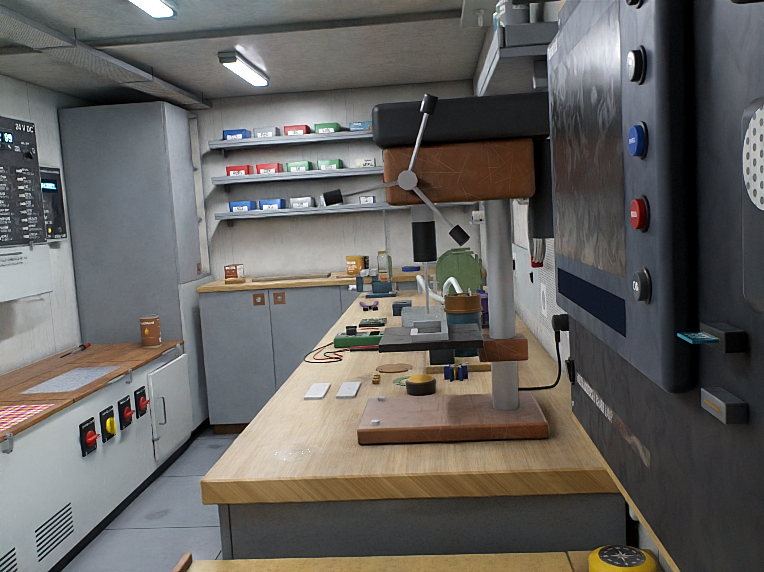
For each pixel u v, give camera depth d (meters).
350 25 2.831
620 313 0.559
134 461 3.254
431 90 4.351
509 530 1.055
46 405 2.642
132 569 2.614
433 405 1.295
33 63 3.241
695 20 0.431
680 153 0.443
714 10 0.402
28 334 3.528
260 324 4.052
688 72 0.440
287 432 1.284
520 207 2.278
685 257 0.450
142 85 3.572
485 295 2.394
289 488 1.063
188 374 3.951
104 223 3.956
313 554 1.082
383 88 4.371
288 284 4.004
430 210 1.219
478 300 1.748
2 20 2.344
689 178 0.446
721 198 0.406
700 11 0.422
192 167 4.257
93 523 2.851
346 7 2.660
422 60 3.695
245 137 4.303
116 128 3.895
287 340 4.050
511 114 1.132
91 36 2.846
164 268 3.959
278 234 4.514
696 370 0.460
